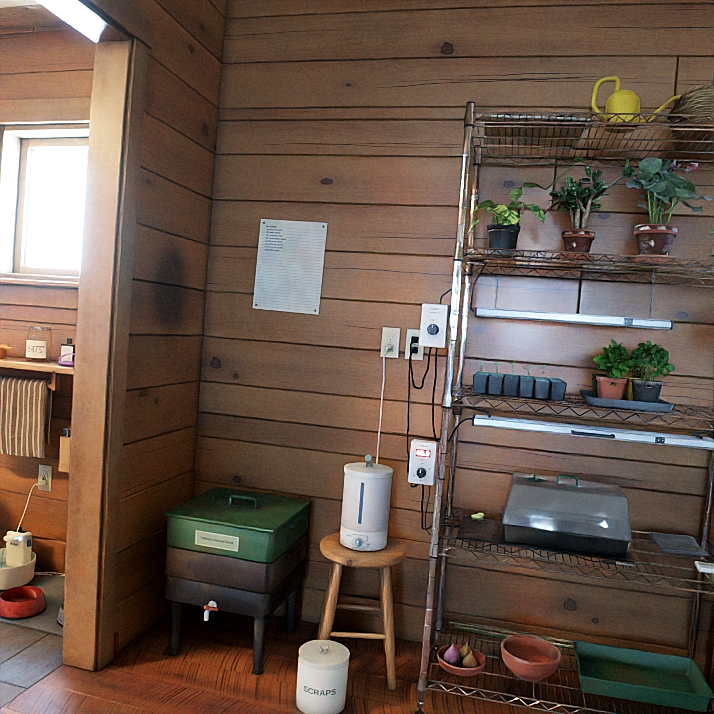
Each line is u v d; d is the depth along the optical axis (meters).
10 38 2.807
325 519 2.518
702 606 2.202
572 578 2.304
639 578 2.250
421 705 1.946
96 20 1.828
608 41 2.223
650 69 2.193
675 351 2.203
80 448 2.037
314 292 2.499
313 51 2.477
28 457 2.840
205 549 2.131
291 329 2.530
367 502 2.115
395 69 2.403
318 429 2.514
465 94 2.345
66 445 2.101
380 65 2.416
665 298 2.205
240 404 2.590
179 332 2.431
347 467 2.167
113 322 2.009
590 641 2.294
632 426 2.243
